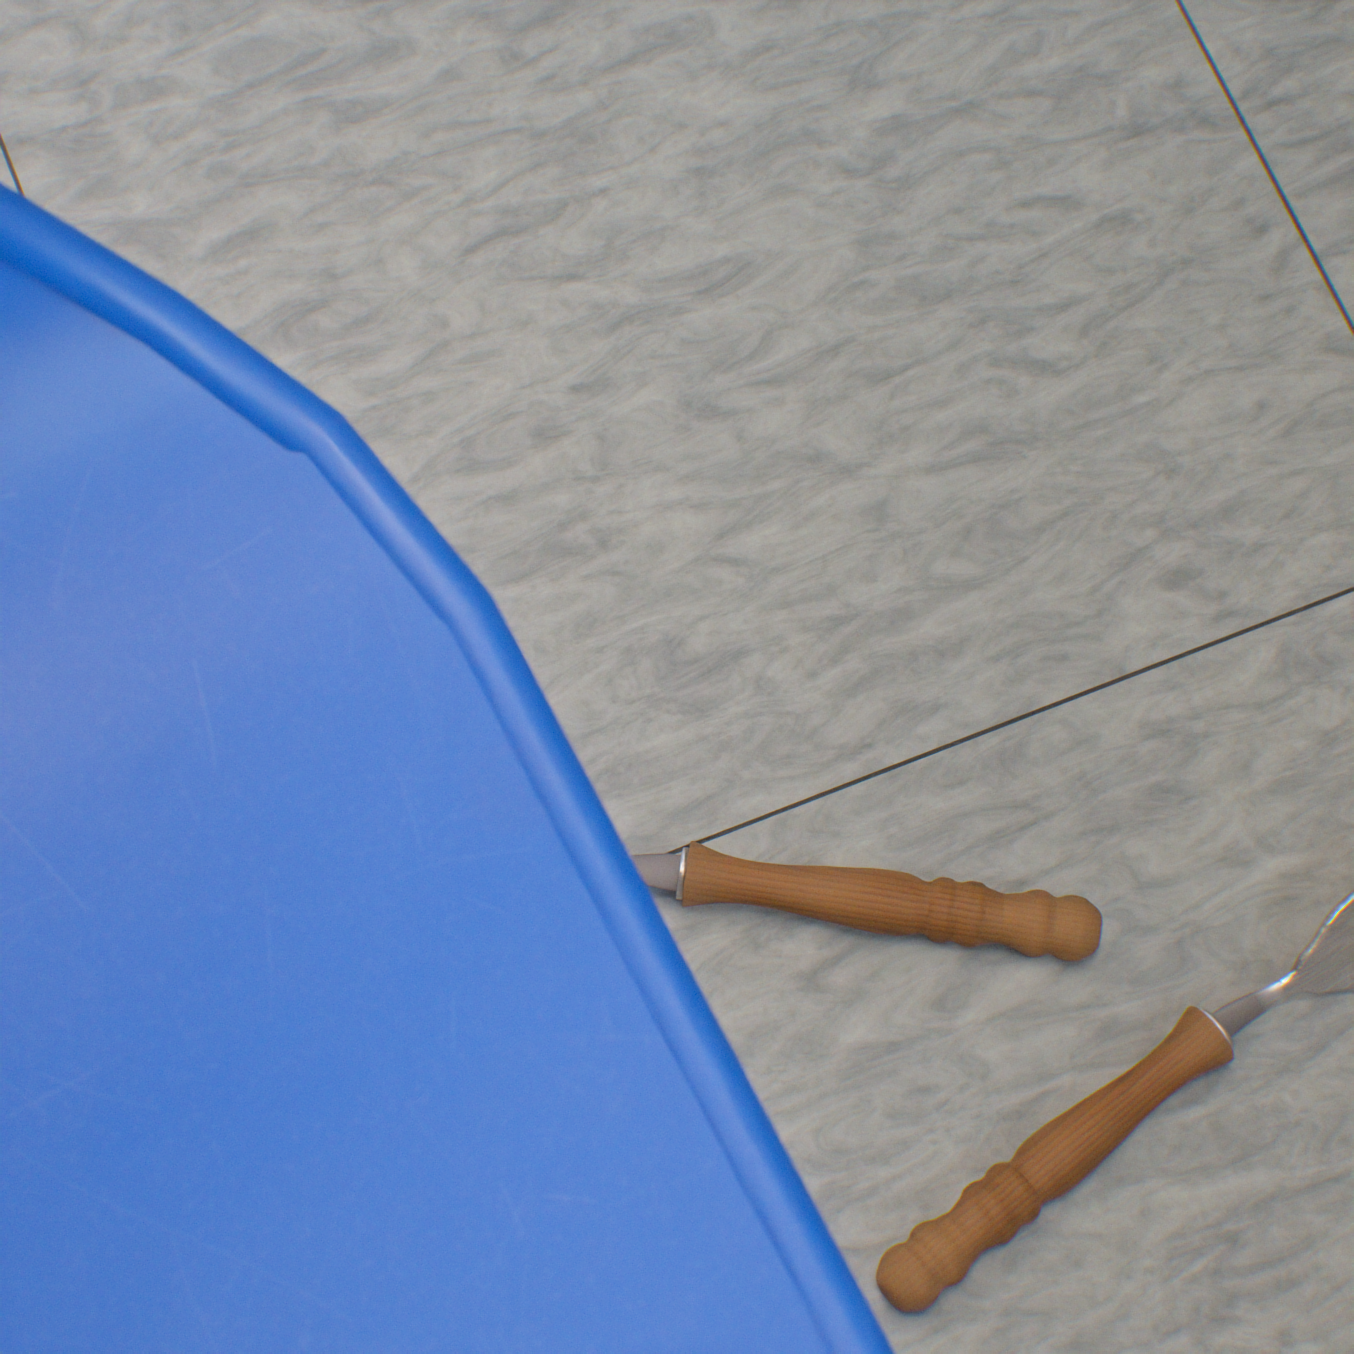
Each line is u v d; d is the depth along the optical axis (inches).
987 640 37.97
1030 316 39.33
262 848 17.62
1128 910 36.89
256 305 39.47
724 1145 16.82
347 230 39.79
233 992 17.47
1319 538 38.35
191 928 17.59
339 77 40.49
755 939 36.82
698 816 37.31
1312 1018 36.47
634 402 39.01
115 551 17.91
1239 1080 36.24
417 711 17.64
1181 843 37.15
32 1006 17.60
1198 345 39.18
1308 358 39.11
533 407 39.00
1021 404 38.95
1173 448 38.75
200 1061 17.41
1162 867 37.06
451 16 40.76
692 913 36.93
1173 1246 35.65
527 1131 17.03
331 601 17.79
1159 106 40.25
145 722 17.83
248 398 17.77
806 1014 36.54
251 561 17.83
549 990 17.18
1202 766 37.45
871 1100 36.21
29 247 17.44
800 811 37.31
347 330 39.35
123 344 17.75
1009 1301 35.47
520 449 38.82
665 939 17.16
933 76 40.41
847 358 39.17
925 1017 36.51
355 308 39.45
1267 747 37.51
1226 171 39.94
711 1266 16.69
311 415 17.81
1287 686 37.75
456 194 39.94
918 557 38.32
